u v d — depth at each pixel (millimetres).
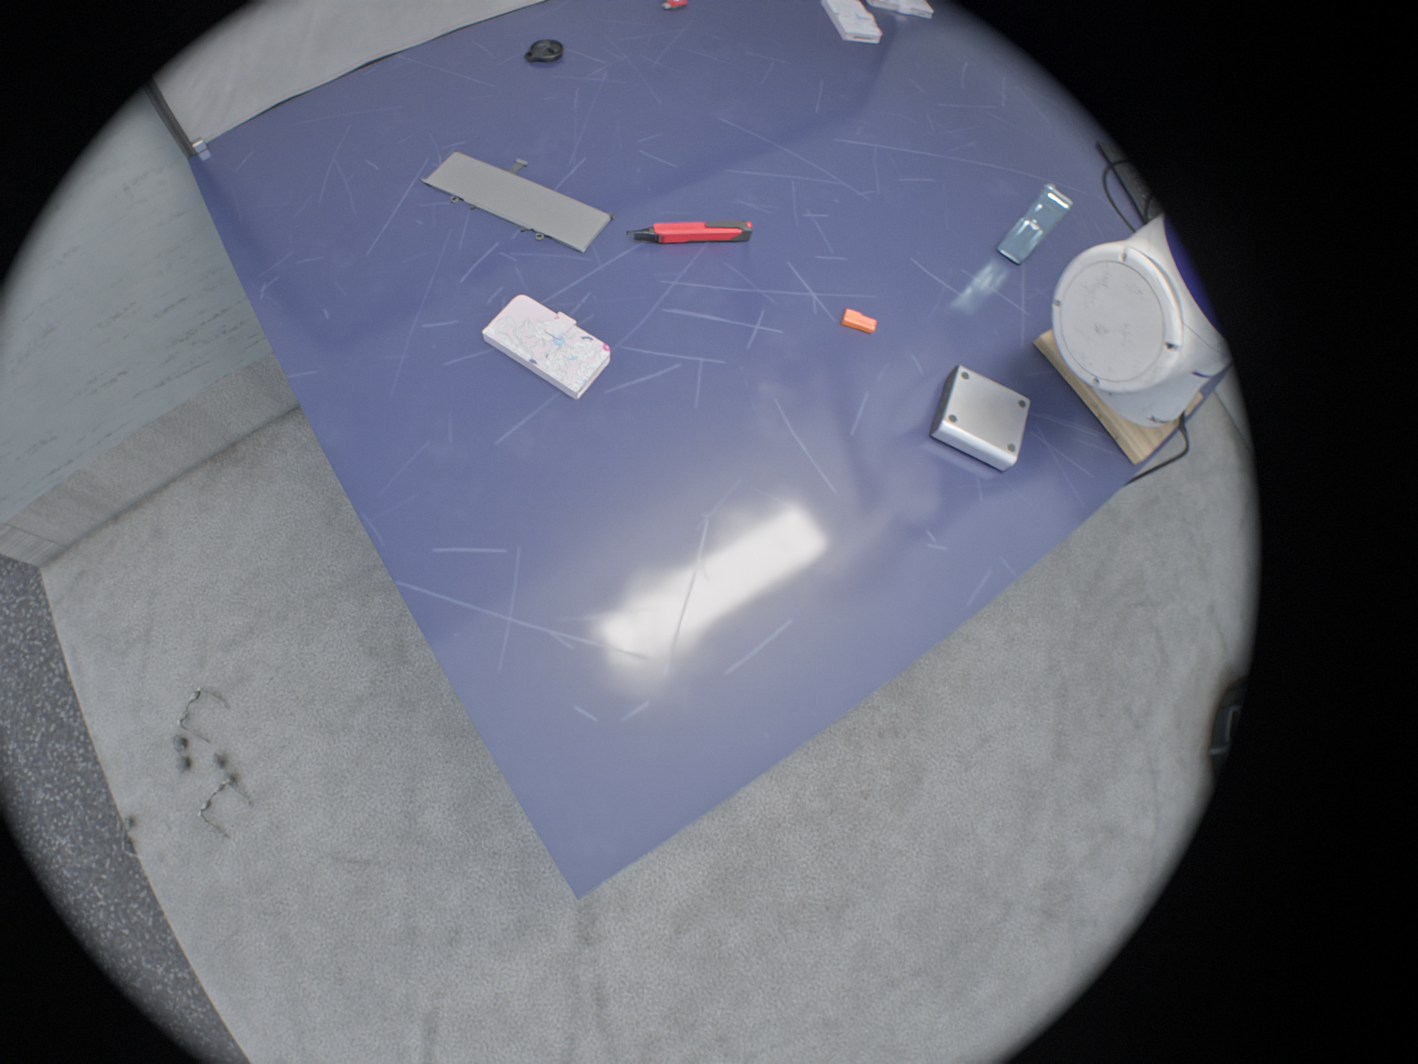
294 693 1427
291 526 1550
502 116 855
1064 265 793
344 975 1245
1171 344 456
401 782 1373
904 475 689
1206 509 1598
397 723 1412
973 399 684
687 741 603
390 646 1464
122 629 1463
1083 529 1571
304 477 1590
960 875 1317
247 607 1486
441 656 625
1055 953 1251
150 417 1352
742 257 777
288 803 1353
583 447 695
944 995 1235
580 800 586
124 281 1023
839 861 1330
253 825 1336
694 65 898
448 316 745
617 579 650
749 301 756
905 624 639
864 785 1380
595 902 1304
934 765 1392
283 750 1388
